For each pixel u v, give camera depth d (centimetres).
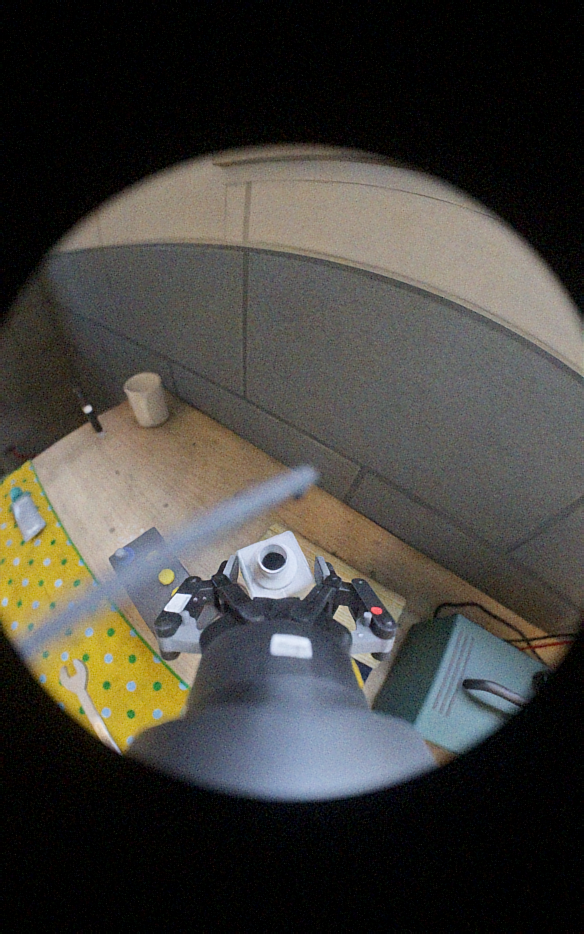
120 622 27.8
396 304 21.1
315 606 13.2
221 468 46.8
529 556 27.0
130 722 20.3
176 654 11.6
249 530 39.6
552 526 22.8
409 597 35.2
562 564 23.9
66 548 32.4
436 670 19.7
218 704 5.7
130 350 61.7
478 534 31.2
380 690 26.6
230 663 7.3
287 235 21.9
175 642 11.3
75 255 48.7
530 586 29.4
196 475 45.1
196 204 23.9
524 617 33.0
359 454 36.4
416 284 18.9
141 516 38.4
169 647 11.3
